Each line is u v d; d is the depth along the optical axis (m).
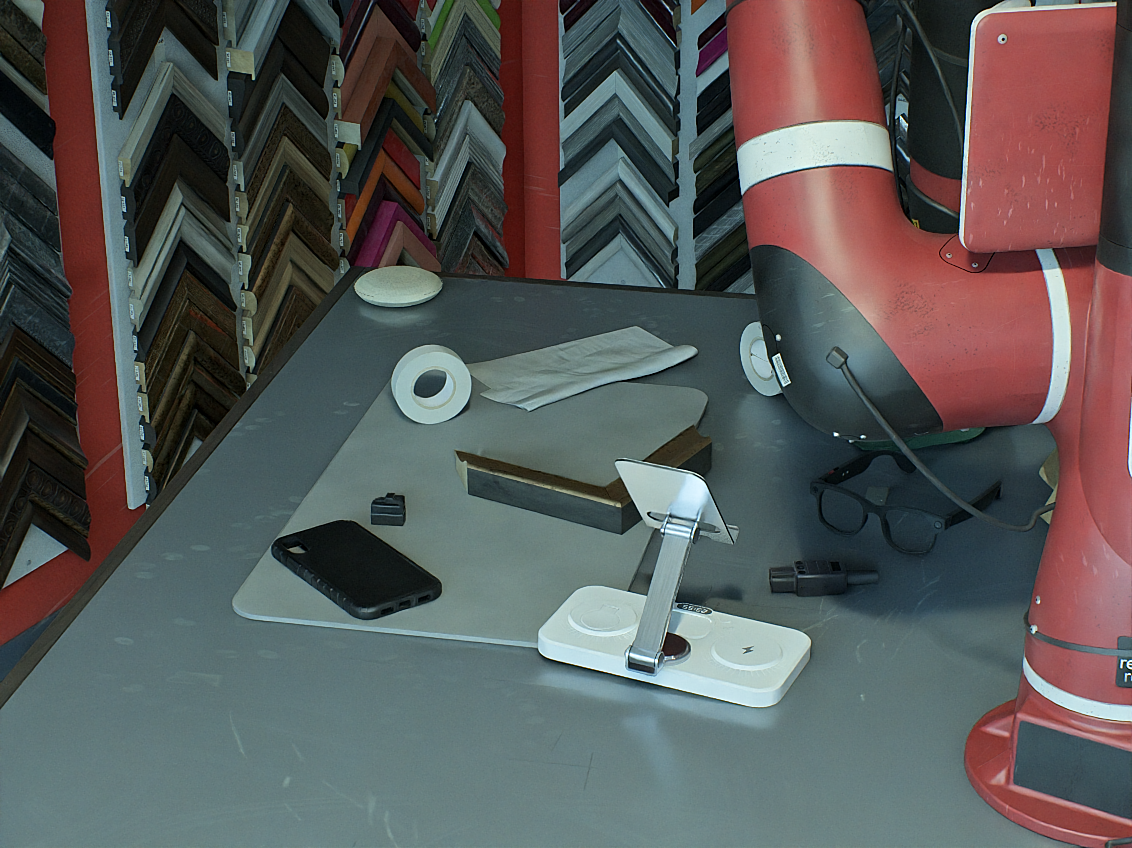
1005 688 1.962
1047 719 1.779
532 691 1.964
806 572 2.097
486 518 2.229
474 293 2.740
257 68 3.744
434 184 4.300
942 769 1.856
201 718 1.931
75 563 3.703
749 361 2.491
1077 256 1.740
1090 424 1.723
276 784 1.845
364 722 1.923
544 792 1.832
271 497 2.282
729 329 2.640
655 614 1.950
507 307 2.702
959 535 2.202
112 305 3.652
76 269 3.574
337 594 2.078
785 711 1.933
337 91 4.009
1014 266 1.729
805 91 1.743
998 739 1.873
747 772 1.854
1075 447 1.756
